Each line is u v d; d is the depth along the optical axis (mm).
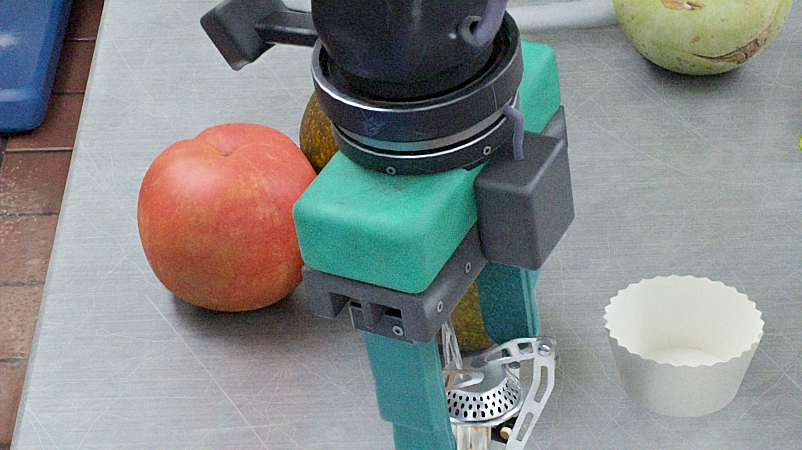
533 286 819
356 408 910
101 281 994
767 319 958
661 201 1042
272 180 934
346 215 702
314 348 947
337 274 719
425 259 701
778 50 1167
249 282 938
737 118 1107
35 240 2686
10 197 2773
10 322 2539
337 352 944
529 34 1188
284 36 754
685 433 892
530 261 730
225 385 925
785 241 1011
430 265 705
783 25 1191
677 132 1096
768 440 887
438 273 716
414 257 697
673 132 1097
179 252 933
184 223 928
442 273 716
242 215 926
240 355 943
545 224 728
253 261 932
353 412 908
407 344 741
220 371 934
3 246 2676
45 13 3037
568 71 1152
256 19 765
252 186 929
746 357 888
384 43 683
